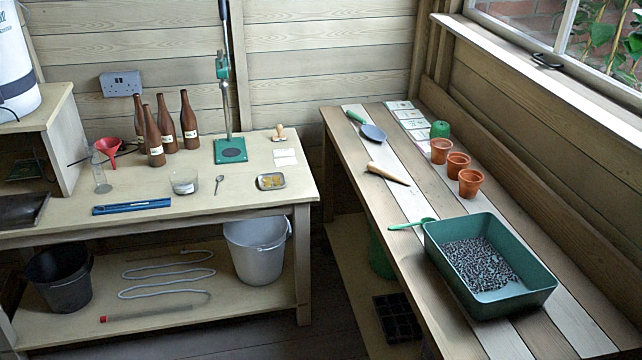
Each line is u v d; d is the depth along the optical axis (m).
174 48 1.925
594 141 1.261
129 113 2.034
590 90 1.228
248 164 1.903
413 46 2.135
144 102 2.022
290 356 2.010
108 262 2.272
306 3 1.936
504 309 1.106
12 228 1.550
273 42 1.995
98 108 1.995
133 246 2.420
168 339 2.081
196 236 2.466
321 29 2.007
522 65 1.382
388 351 1.778
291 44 2.016
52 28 1.793
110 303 2.058
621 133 1.028
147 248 2.443
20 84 1.543
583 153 1.305
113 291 2.116
